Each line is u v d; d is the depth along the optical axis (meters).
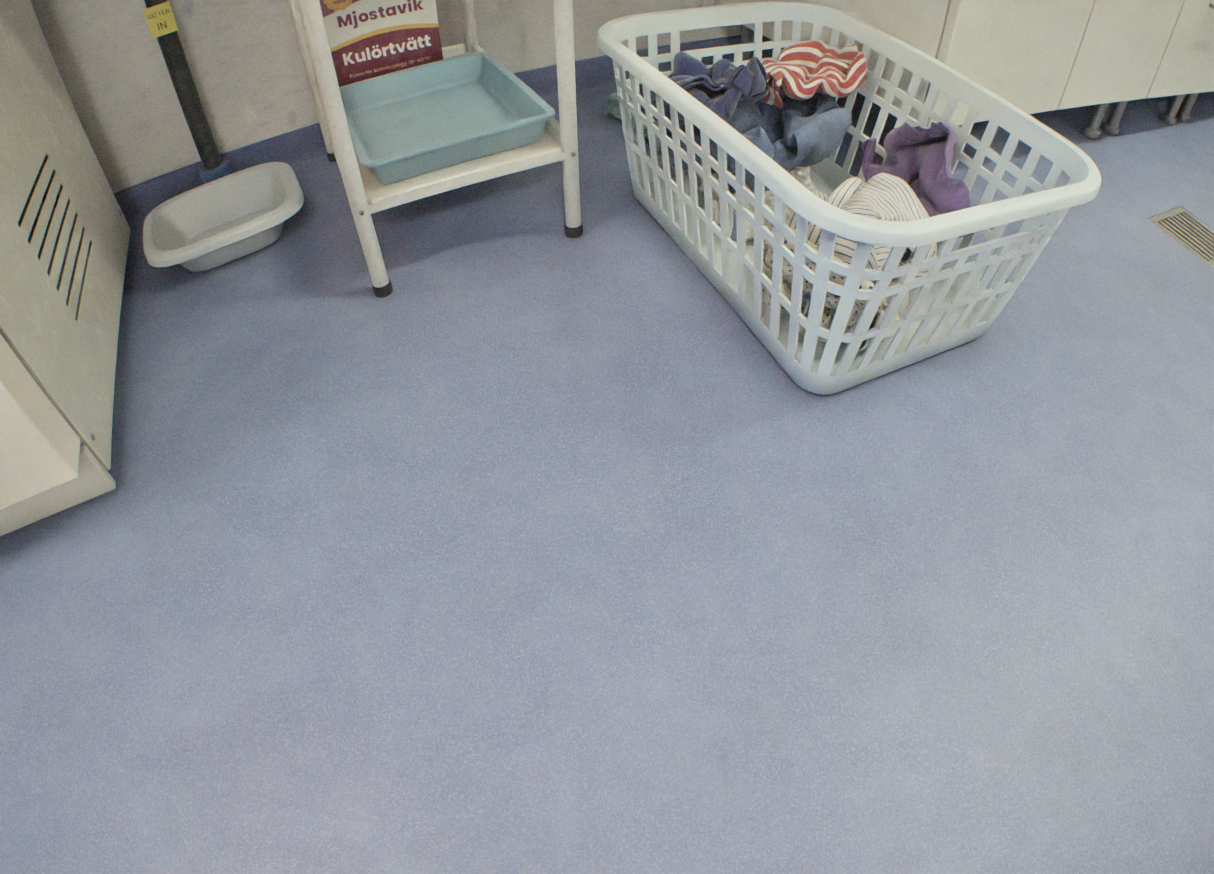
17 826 0.430
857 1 0.920
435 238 0.936
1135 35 0.956
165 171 0.996
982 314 0.744
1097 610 0.570
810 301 0.701
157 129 0.942
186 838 0.447
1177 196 1.091
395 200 0.773
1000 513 0.644
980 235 0.955
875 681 0.541
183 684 0.531
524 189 1.014
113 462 0.687
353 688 0.538
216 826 0.456
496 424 0.720
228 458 0.691
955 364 0.778
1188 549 0.606
